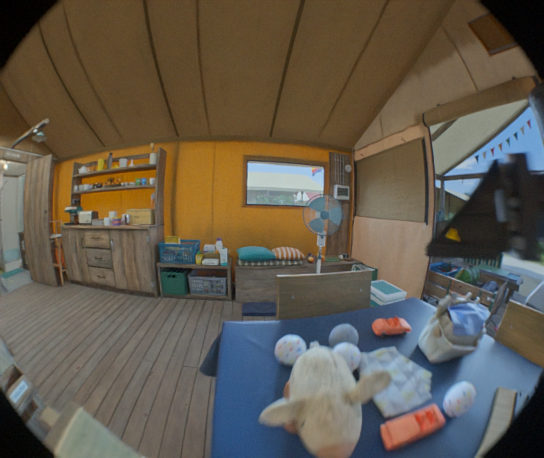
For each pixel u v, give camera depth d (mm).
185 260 2076
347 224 2698
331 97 1749
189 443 451
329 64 1331
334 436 109
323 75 1471
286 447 143
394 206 1811
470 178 2269
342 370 197
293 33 1043
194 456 377
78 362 665
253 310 1892
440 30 480
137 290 1922
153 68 1204
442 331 246
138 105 1598
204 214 2456
